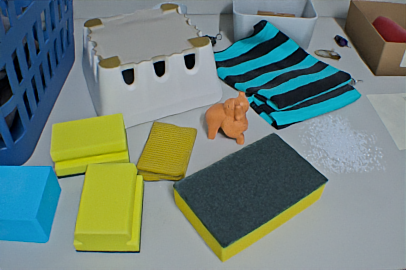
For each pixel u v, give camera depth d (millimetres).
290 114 539
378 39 612
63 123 486
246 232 376
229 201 403
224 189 415
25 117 457
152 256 396
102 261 390
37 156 499
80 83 618
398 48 597
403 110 571
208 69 542
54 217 429
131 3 770
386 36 661
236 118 488
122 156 475
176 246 406
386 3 713
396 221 422
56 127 480
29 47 445
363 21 663
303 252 398
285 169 435
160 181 471
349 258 391
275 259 393
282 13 701
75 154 456
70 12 590
